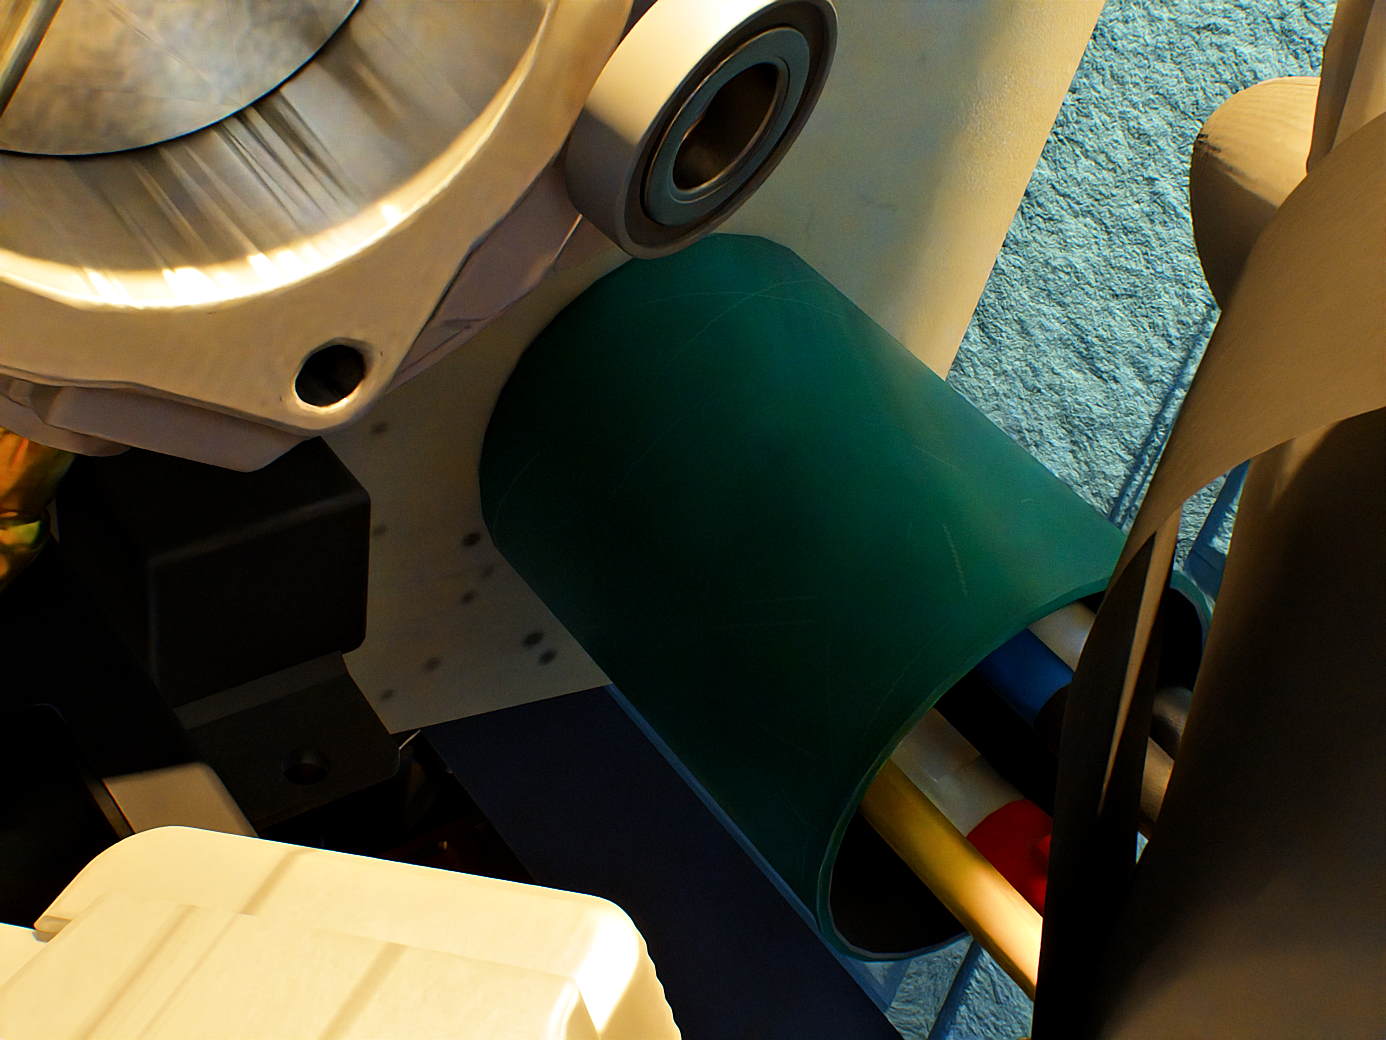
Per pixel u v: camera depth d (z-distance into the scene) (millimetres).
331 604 277
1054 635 311
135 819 218
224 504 263
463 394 326
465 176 194
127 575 260
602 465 313
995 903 282
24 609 239
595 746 533
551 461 321
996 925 280
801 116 214
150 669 266
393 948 67
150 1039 67
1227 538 363
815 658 283
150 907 72
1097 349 379
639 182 197
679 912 514
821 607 285
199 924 71
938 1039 435
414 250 196
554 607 334
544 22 189
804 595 287
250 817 264
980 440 305
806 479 296
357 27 207
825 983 475
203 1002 68
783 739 286
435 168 194
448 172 193
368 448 321
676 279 325
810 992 479
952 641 275
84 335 181
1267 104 165
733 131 210
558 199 206
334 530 269
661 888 519
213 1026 67
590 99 192
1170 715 299
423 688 364
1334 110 54
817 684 283
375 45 204
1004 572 281
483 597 359
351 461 321
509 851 1661
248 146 204
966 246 380
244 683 276
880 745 274
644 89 189
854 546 287
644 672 311
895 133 350
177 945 70
